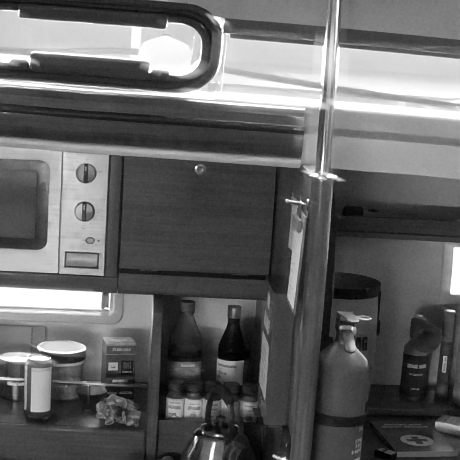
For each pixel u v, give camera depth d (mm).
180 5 2180
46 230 2765
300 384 2197
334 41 2081
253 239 2784
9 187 2750
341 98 3072
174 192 2756
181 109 2278
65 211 2757
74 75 2259
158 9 2181
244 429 2768
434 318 3148
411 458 2588
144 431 2740
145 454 2754
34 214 2764
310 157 2335
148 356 3126
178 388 2778
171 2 2182
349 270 3124
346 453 2284
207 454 2597
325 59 2091
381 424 2774
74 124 2272
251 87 3061
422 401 3017
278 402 2342
